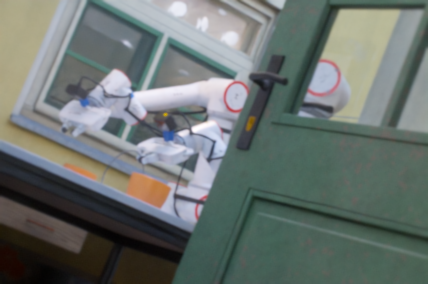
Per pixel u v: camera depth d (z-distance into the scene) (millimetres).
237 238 2197
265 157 2223
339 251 1961
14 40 5113
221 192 2286
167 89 3846
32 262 5193
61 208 4156
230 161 2306
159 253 3975
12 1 5103
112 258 4386
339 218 2007
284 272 2047
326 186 2050
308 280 1991
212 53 5665
